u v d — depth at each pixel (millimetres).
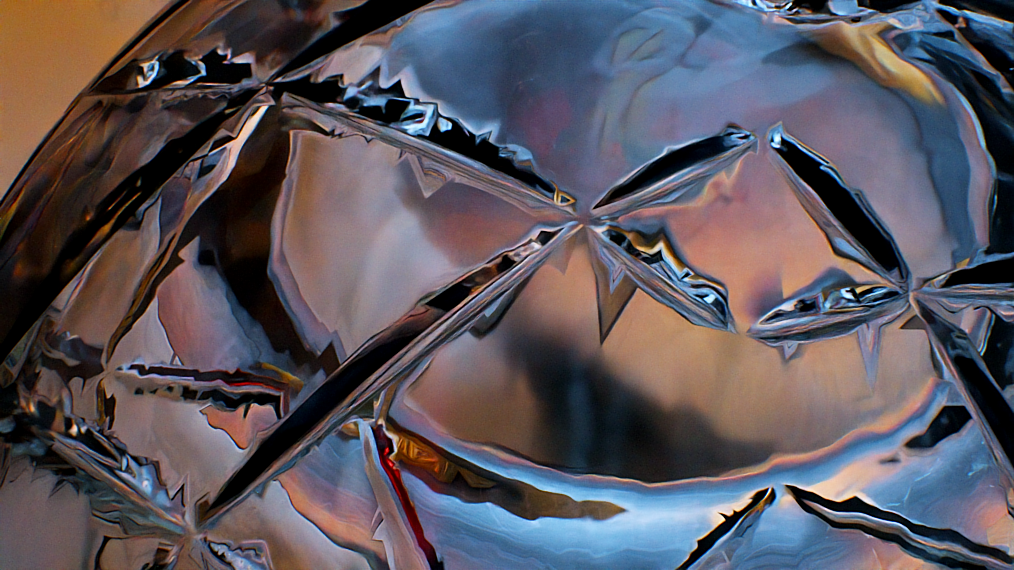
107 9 480
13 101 478
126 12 482
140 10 483
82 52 481
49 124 482
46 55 478
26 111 480
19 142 481
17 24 474
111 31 482
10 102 478
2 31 474
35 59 478
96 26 480
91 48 481
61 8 477
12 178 483
